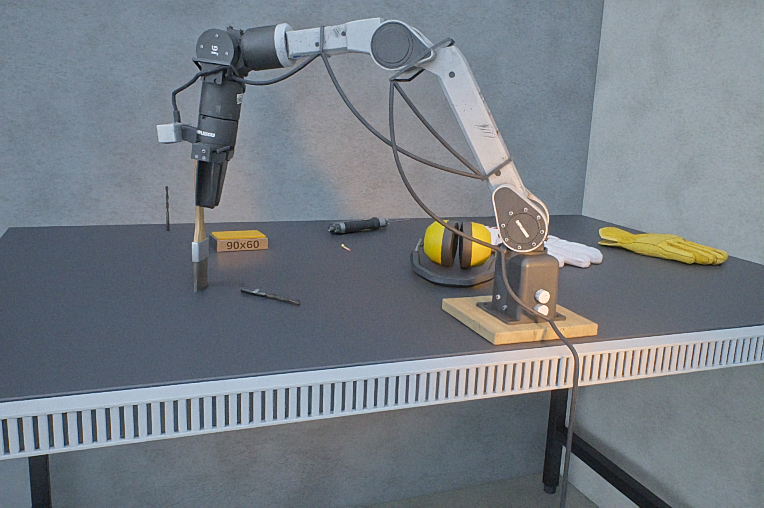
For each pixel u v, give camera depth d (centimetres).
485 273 112.4
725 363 94.2
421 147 177.9
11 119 142.2
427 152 178.9
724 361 94.1
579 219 184.1
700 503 165.2
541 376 83.9
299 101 163.6
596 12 188.7
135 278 108.7
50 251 123.9
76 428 65.4
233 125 98.4
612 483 177.4
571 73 189.9
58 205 149.0
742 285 120.6
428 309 99.0
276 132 163.1
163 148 154.5
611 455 194.1
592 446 201.7
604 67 189.9
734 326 97.5
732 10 150.9
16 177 144.8
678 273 127.5
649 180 176.0
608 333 91.8
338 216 173.5
